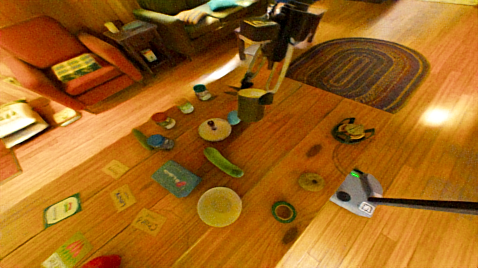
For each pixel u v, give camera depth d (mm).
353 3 2686
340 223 970
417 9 2358
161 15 1715
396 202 715
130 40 1586
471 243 862
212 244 406
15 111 1543
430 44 1863
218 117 646
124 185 519
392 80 1590
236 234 413
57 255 424
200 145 579
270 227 415
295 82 719
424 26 2088
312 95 664
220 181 496
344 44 2024
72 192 525
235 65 2011
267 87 372
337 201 935
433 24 2093
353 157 498
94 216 474
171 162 499
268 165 510
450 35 1923
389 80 1594
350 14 2476
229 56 2140
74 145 1527
